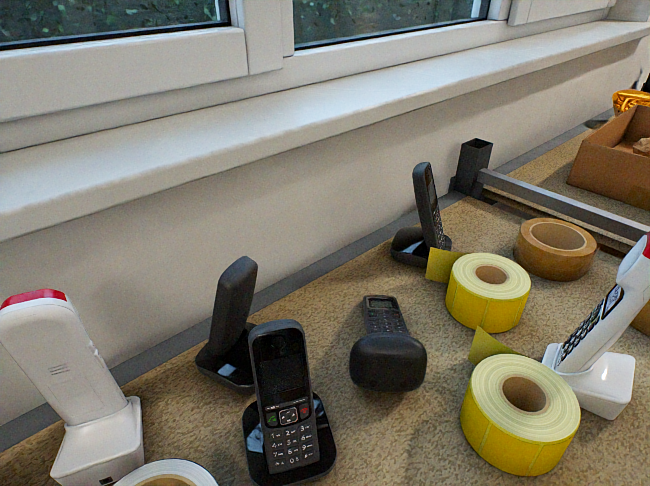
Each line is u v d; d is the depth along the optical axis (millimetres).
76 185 402
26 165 441
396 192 807
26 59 428
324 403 466
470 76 750
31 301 304
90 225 450
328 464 387
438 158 854
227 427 443
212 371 469
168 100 561
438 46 880
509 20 999
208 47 544
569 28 1215
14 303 302
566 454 417
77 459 375
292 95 654
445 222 777
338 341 540
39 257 430
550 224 686
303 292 618
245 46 578
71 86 463
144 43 493
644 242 379
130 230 483
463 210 813
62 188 397
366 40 772
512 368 431
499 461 398
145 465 362
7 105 434
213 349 476
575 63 1096
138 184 430
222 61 564
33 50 445
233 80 610
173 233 522
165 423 447
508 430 375
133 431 400
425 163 612
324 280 641
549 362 484
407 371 438
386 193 787
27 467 409
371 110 611
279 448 373
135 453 386
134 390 480
